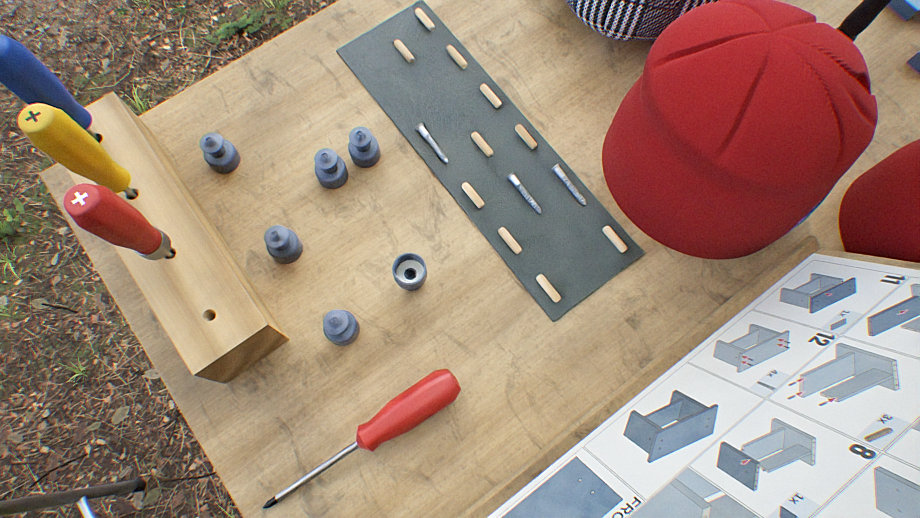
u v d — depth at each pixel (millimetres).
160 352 559
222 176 612
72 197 393
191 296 503
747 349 506
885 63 656
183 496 1229
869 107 442
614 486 456
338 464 530
